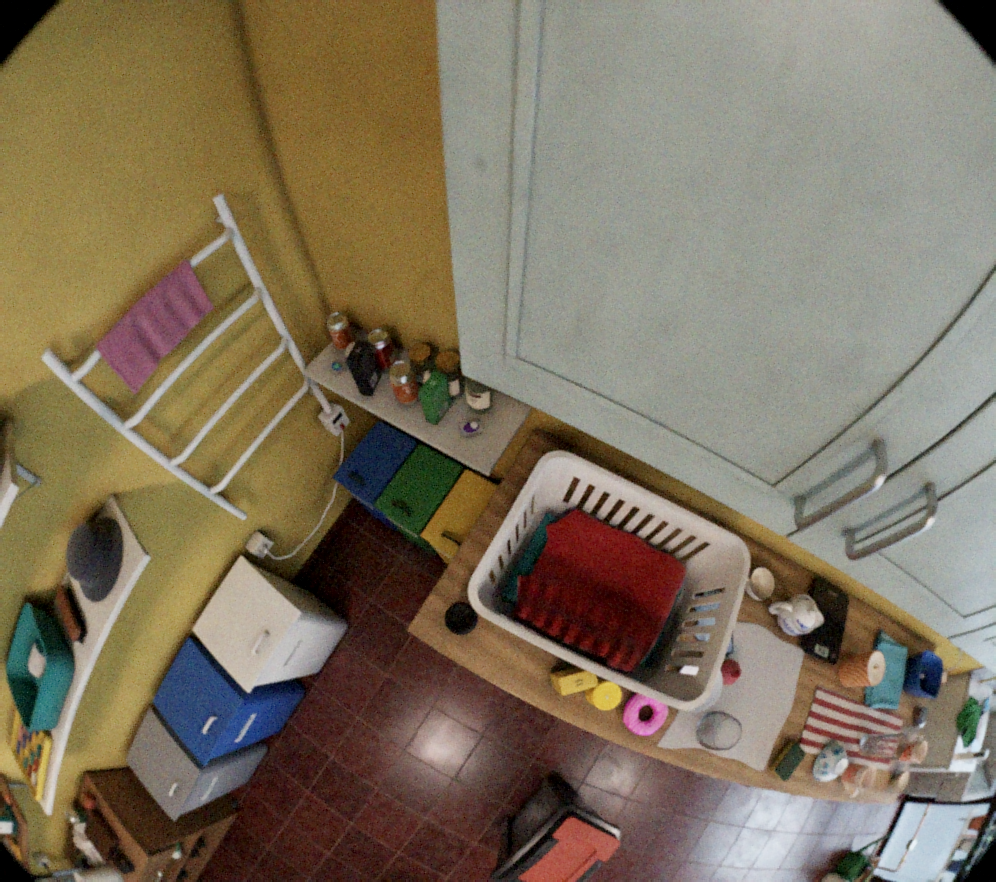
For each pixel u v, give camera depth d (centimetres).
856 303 13.1
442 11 10.8
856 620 71.6
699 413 26.6
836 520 25.0
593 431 36.0
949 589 18.6
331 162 58.6
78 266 34.7
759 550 84.2
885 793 38.8
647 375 26.8
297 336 102.5
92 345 45.2
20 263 21.4
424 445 148.8
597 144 15.2
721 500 33.0
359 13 28.3
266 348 93.6
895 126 5.2
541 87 13.6
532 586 77.1
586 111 13.8
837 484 22.5
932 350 10.9
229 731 84.7
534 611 72.2
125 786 55.7
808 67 6.1
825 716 59.2
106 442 56.2
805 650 68.3
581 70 11.9
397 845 102.5
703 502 86.7
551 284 24.8
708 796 111.1
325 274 93.6
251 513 115.5
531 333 29.9
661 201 16.1
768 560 82.7
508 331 30.8
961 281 7.3
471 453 88.2
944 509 15.6
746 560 61.7
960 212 5.2
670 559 76.4
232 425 93.7
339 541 174.1
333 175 61.6
